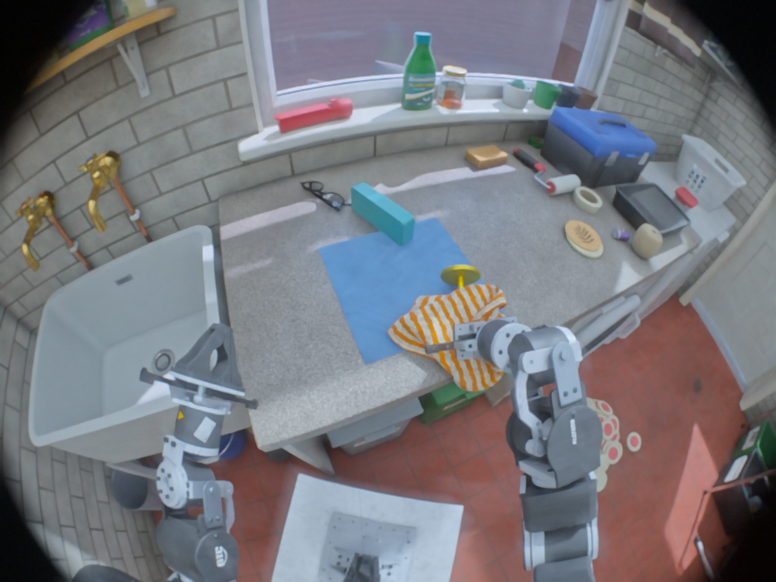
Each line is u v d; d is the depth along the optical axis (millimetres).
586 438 242
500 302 486
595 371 1475
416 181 761
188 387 298
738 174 924
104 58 310
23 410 495
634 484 1128
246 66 497
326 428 450
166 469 268
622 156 733
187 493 258
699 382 1417
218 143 610
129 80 383
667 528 958
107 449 525
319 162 774
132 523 814
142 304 764
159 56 382
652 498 1070
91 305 663
